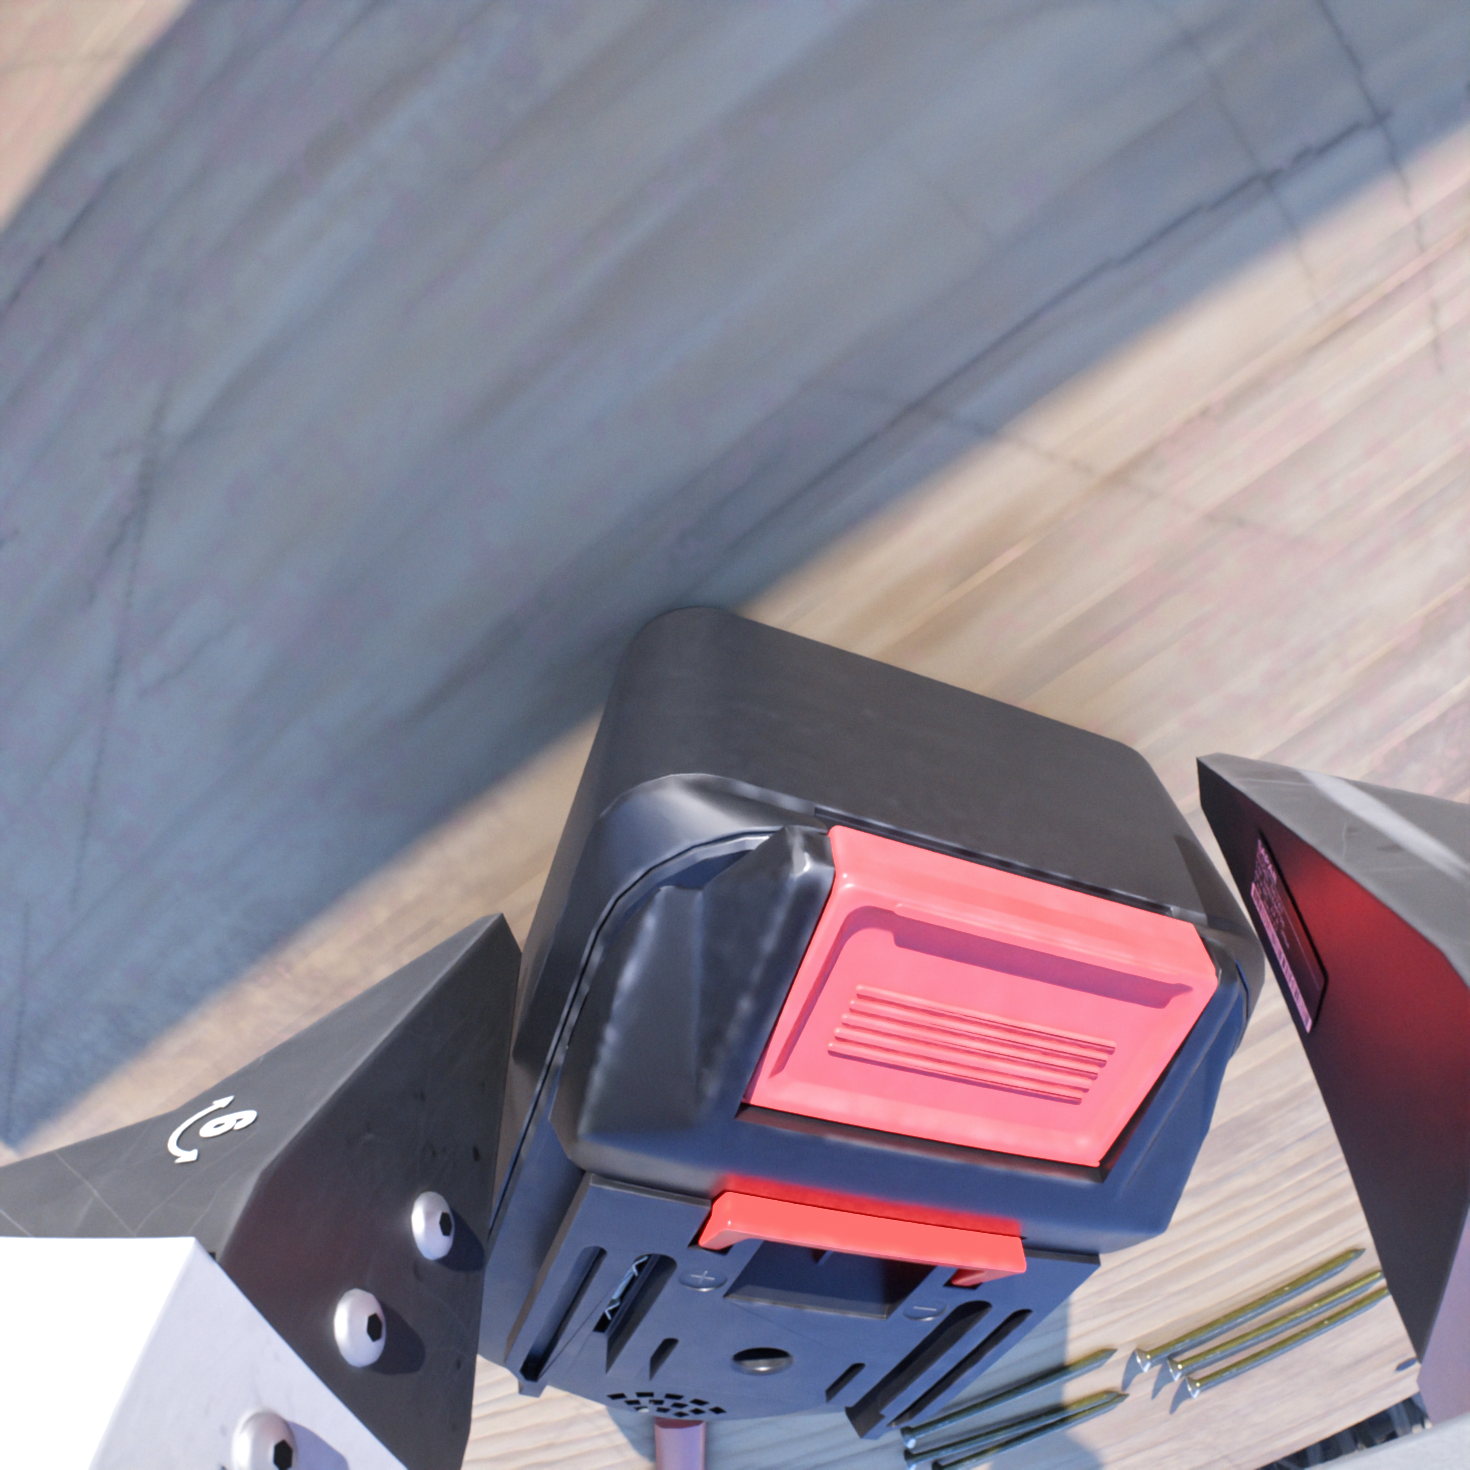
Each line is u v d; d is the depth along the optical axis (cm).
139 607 12.5
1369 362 11.1
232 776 13.9
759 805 9.2
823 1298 11.2
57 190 9.7
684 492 12.0
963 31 9.4
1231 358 11.1
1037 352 11.2
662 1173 9.6
